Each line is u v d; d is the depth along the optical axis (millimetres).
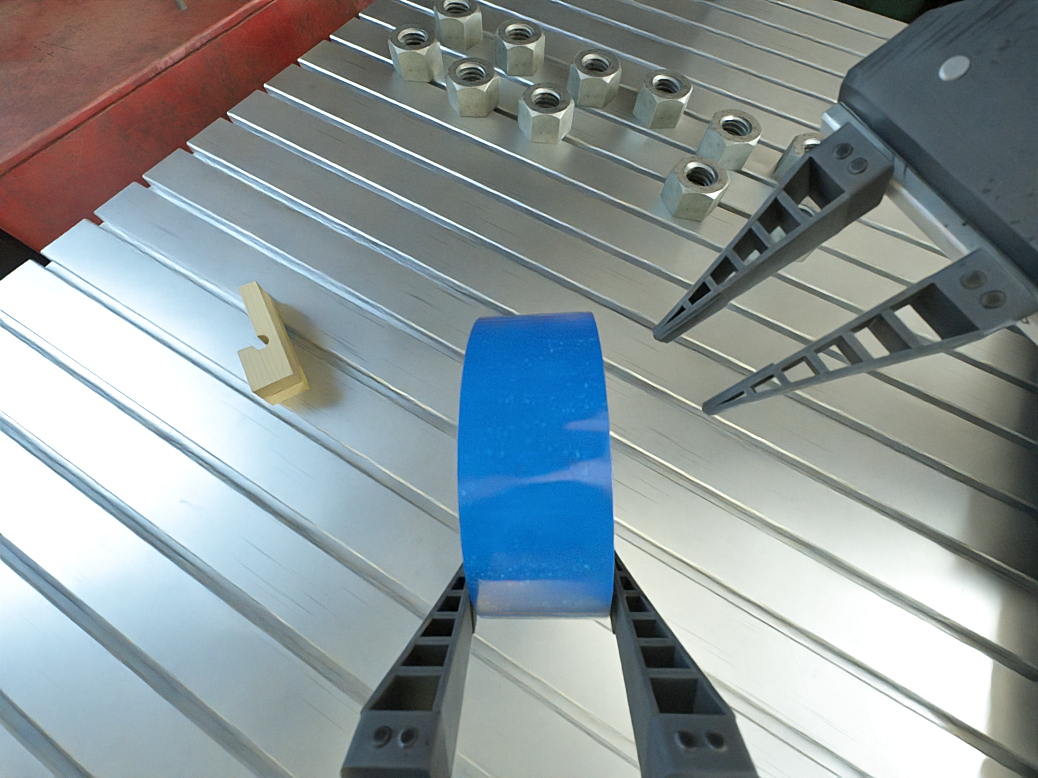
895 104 116
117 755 242
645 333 362
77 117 454
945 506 312
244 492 304
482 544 131
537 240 398
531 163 440
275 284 371
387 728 100
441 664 128
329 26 646
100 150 486
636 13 551
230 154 430
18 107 451
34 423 316
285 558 285
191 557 295
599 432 128
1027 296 103
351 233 406
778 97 492
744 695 262
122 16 519
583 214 413
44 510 293
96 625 274
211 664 261
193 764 242
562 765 246
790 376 350
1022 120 103
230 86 569
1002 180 104
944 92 111
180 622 269
